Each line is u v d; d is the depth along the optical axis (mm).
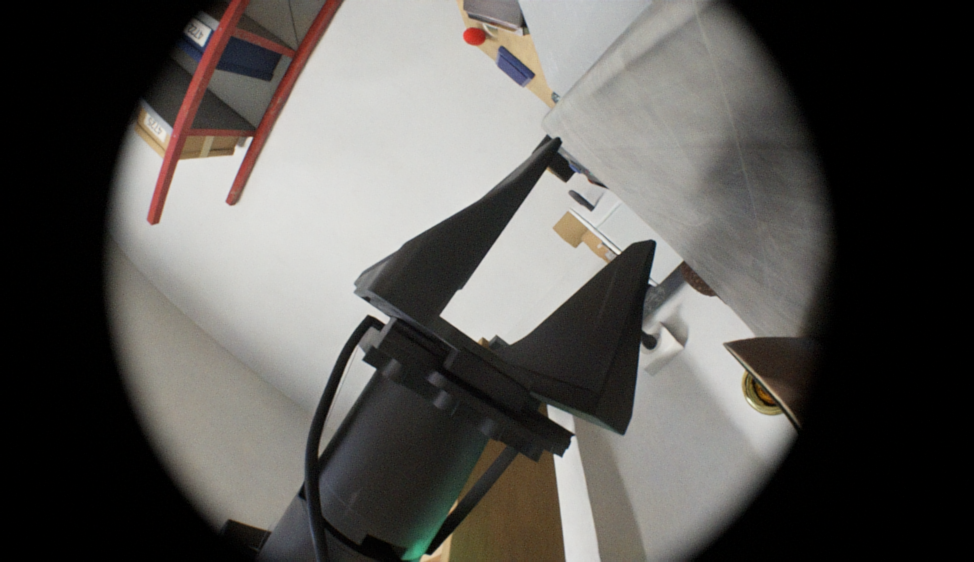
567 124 139
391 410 112
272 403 1648
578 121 120
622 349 119
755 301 136
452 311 1441
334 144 1266
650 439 512
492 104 1156
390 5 1080
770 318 137
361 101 1202
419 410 110
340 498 100
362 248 1394
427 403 111
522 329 1321
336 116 1229
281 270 1479
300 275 1474
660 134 72
